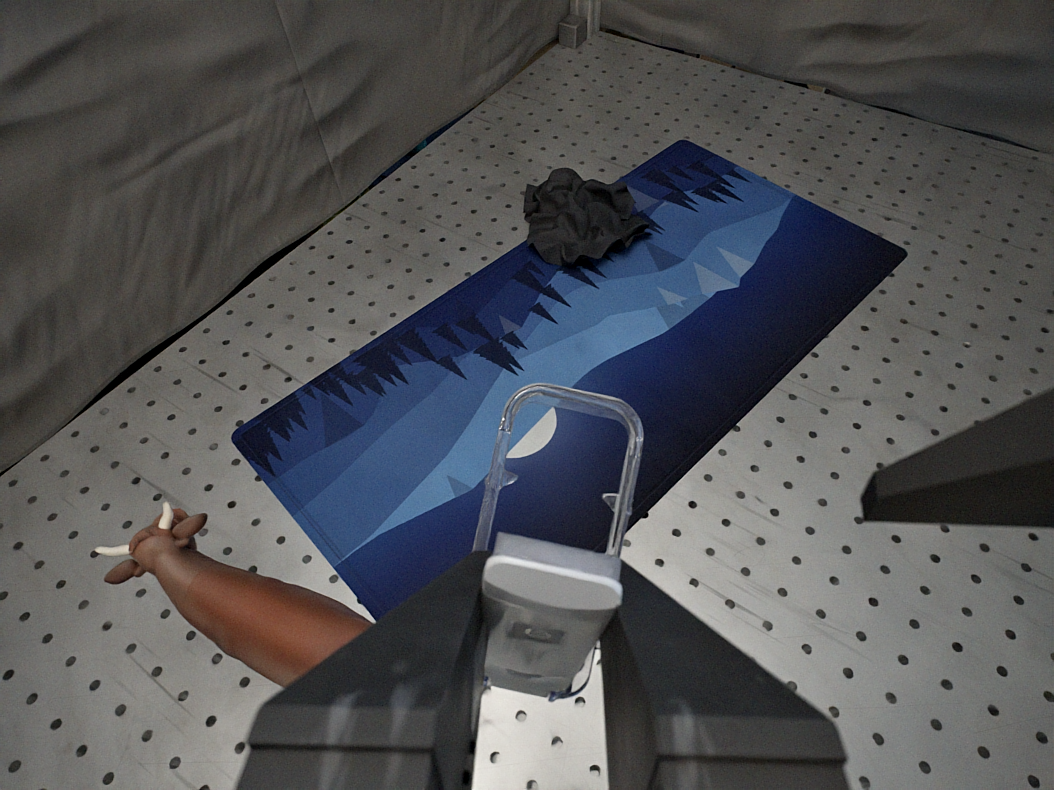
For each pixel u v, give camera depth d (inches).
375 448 18.34
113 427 19.04
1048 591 15.59
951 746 13.71
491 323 21.08
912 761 13.56
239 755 13.91
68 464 18.33
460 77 27.31
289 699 3.45
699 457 17.92
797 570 16.02
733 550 16.37
